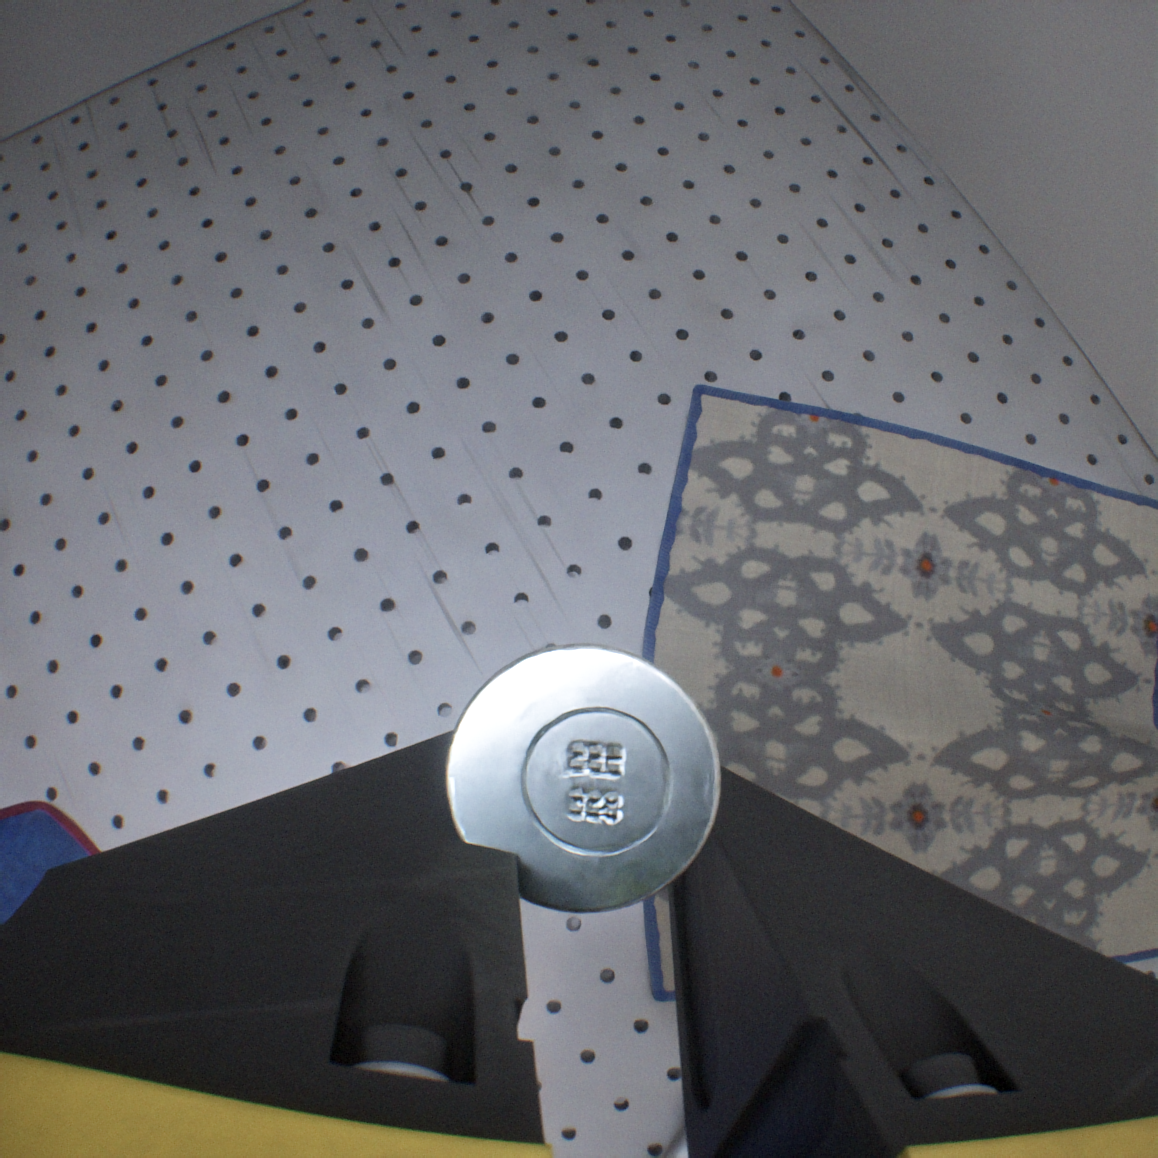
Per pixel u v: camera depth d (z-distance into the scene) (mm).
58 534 389
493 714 75
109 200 443
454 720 396
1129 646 452
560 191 481
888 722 410
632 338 461
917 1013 63
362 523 414
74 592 385
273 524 408
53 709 366
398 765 85
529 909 377
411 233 461
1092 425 489
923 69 490
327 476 418
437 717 395
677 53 524
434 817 76
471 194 473
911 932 72
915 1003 64
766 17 545
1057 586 456
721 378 462
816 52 541
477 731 75
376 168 470
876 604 438
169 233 442
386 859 67
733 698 416
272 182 459
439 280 456
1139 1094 51
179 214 446
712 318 471
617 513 434
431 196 470
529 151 487
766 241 490
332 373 433
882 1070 52
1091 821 421
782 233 493
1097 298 472
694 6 539
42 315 423
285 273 453
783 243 500
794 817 94
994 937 73
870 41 513
